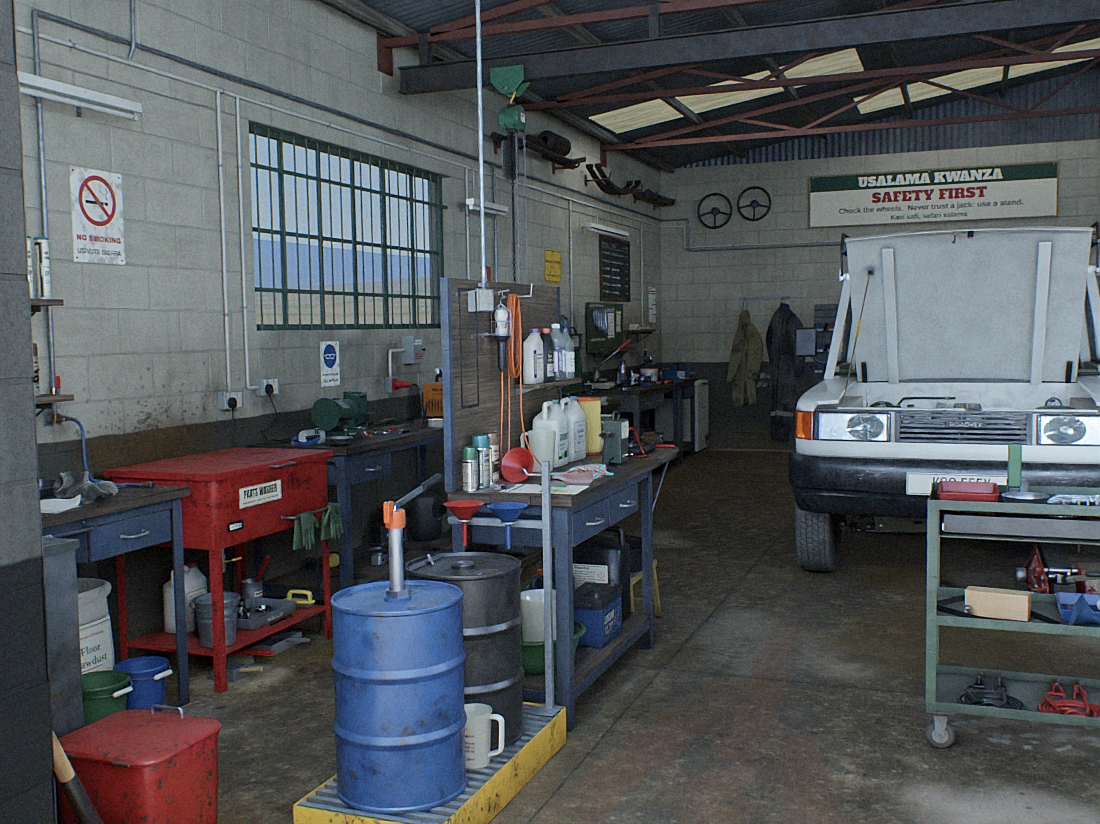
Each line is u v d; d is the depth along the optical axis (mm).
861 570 6552
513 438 4633
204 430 5380
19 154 2108
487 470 4178
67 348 4555
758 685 4490
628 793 3470
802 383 12836
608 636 4591
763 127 11823
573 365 5032
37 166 4397
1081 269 5848
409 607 3080
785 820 3263
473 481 4087
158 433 5074
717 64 9067
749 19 7987
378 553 6170
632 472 4630
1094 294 6664
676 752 3798
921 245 6030
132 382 4911
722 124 10725
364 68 6763
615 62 6438
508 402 4514
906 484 5551
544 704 3929
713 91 8458
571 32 7353
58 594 2904
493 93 8594
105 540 3952
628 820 3280
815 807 3347
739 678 4583
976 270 6073
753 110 10945
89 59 4650
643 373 11630
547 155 9173
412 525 6849
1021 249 5886
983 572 6447
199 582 4896
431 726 3080
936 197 12136
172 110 5137
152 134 5013
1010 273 6024
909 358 6633
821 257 12651
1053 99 11760
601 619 4500
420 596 3241
